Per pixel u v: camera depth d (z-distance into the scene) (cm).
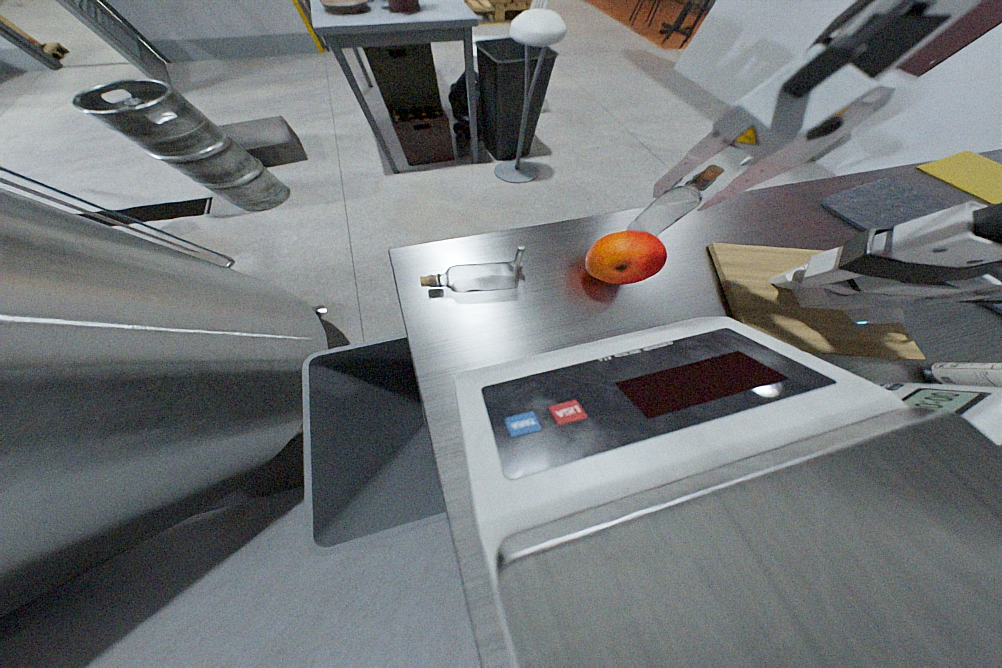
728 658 7.4
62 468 29.7
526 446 12.3
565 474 11.1
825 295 21.8
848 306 22.2
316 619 31.6
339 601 33.6
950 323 24.0
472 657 23.7
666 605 7.9
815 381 13.6
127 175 153.1
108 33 166.6
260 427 56.3
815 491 9.4
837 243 28.5
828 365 14.5
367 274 123.3
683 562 8.4
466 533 16.1
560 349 20.2
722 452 11.2
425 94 135.5
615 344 18.2
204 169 111.6
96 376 32.0
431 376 20.6
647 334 18.8
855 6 10.6
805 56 9.2
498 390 15.6
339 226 137.5
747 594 8.1
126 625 38.2
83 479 31.7
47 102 189.0
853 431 10.9
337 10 91.3
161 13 196.2
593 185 158.2
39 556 31.1
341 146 171.5
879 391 12.8
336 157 165.7
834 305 22.2
